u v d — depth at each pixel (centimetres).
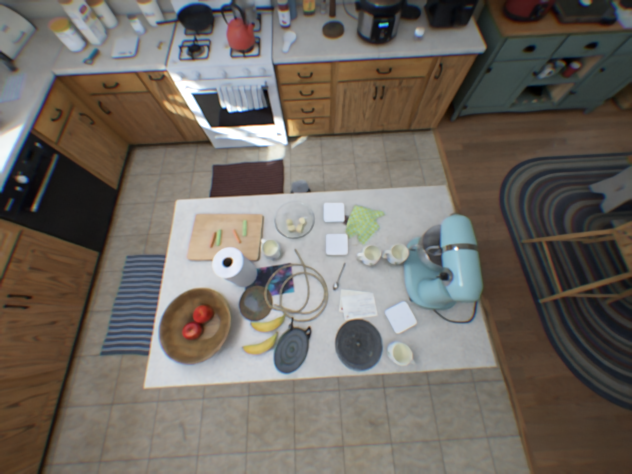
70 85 191.6
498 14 195.3
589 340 190.5
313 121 233.4
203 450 169.7
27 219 159.4
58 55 183.1
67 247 182.9
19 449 148.2
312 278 120.1
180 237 128.8
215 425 174.8
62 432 174.5
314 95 209.5
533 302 201.9
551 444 168.2
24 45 187.5
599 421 172.4
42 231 168.8
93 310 204.5
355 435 171.5
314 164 254.2
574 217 228.1
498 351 188.9
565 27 188.3
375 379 183.6
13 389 146.7
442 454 167.1
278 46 182.9
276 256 117.0
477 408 176.2
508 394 178.7
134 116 219.2
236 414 176.9
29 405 154.2
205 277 121.0
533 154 254.8
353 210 131.5
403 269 121.0
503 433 170.7
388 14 162.4
